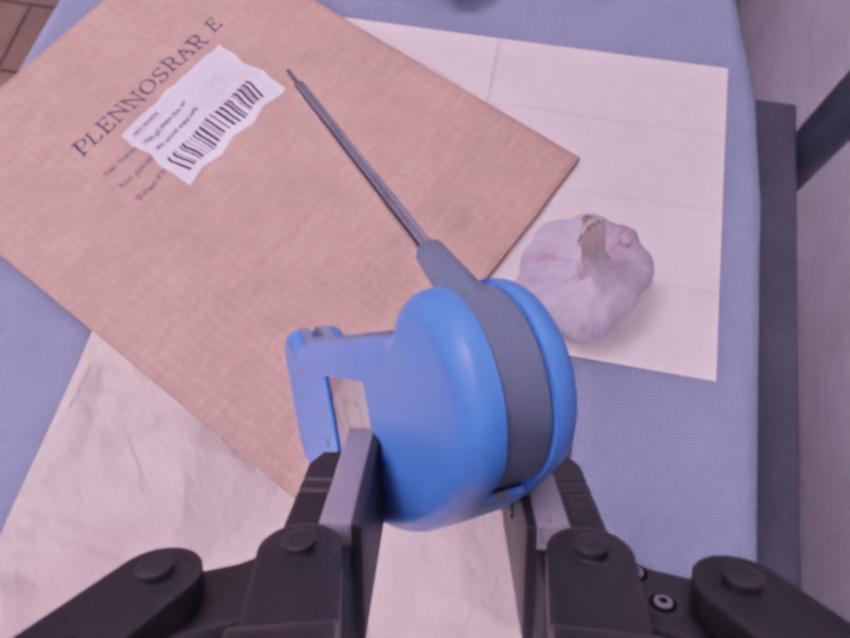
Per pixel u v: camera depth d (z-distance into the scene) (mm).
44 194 328
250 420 281
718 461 278
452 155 330
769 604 80
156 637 80
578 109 343
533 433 88
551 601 80
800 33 1064
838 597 711
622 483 275
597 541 90
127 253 315
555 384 88
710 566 87
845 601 699
